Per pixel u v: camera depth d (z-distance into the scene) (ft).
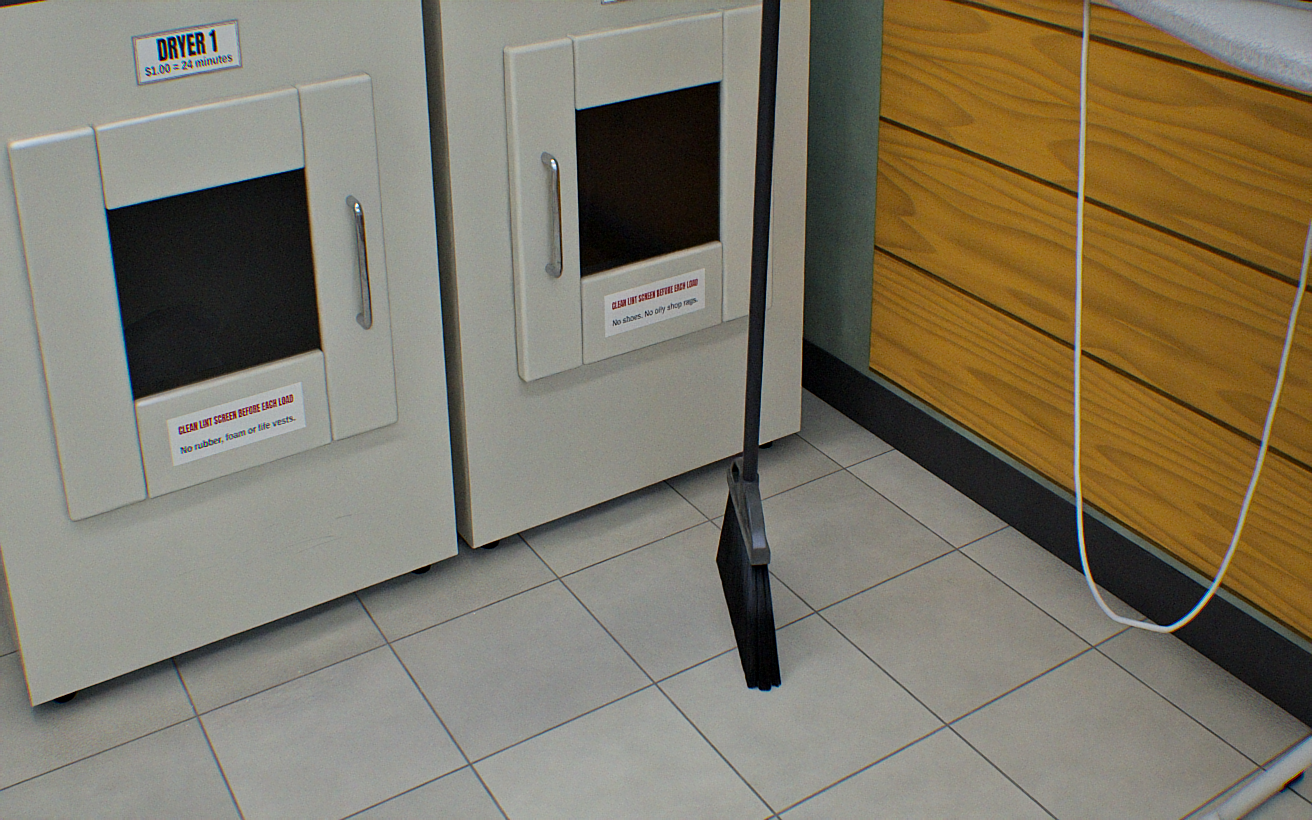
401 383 7.062
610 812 5.983
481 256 7.103
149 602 6.656
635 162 9.291
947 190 7.792
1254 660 6.524
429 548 7.433
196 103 6.055
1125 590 7.173
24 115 5.734
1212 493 6.570
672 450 8.144
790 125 7.931
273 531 6.908
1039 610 7.163
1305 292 5.926
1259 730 6.312
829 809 5.967
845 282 8.796
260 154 6.212
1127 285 6.791
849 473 8.405
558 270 7.080
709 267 7.758
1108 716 6.433
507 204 7.098
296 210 8.252
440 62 6.725
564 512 7.849
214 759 6.313
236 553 6.833
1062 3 6.807
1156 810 5.897
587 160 9.564
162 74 5.988
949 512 7.999
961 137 7.613
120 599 6.571
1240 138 6.067
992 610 7.174
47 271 5.852
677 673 6.795
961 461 8.118
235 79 6.173
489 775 6.198
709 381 8.146
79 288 5.945
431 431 7.236
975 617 7.126
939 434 8.246
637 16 7.192
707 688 6.691
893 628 7.065
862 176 8.449
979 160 7.525
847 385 8.950
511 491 7.614
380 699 6.667
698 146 8.680
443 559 7.699
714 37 7.342
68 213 5.832
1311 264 5.875
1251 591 6.472
